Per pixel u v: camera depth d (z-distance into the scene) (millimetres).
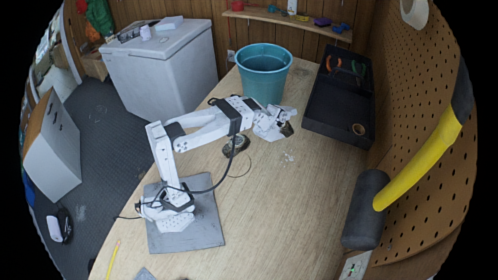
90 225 1243
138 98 1598
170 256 409
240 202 493
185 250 411
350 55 677
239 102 351
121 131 1836
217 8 1353
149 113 1703
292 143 587
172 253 414
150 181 528
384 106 497
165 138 272
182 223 435
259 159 561
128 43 1204
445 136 93
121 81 1527
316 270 382
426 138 186
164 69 1151
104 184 1488
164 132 278
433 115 173
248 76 557
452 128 84
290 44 1358
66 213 1260
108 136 1807
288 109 455
